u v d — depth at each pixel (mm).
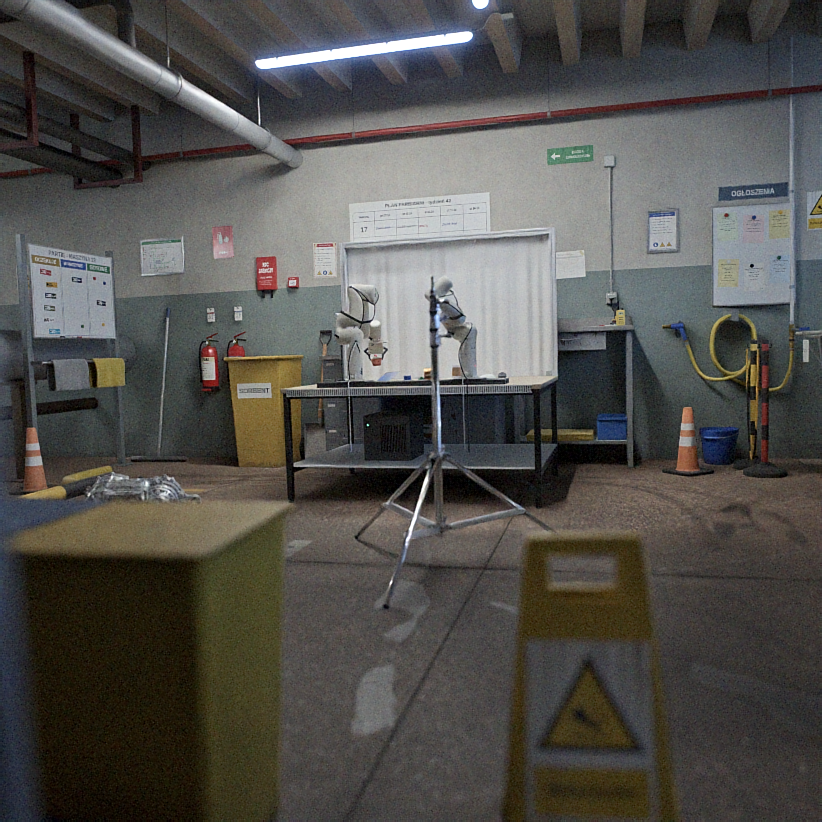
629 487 4910
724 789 1550
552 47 6050
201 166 6875
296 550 3599
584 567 3166
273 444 6282
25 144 5447
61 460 7205
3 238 7457
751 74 5713
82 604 1196
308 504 4701
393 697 2027
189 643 1169
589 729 1175
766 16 5210
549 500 4581
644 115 5924
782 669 2109
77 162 6464
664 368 6044
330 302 6681
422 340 5672
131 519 1408
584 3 5479
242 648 1317
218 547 1192
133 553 1160
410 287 5658
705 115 5816
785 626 2428
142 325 7154
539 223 6189
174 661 1178
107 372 6333
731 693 1977
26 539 1271
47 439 7520
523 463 4544
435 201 6373
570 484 5090
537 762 1176
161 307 7090
